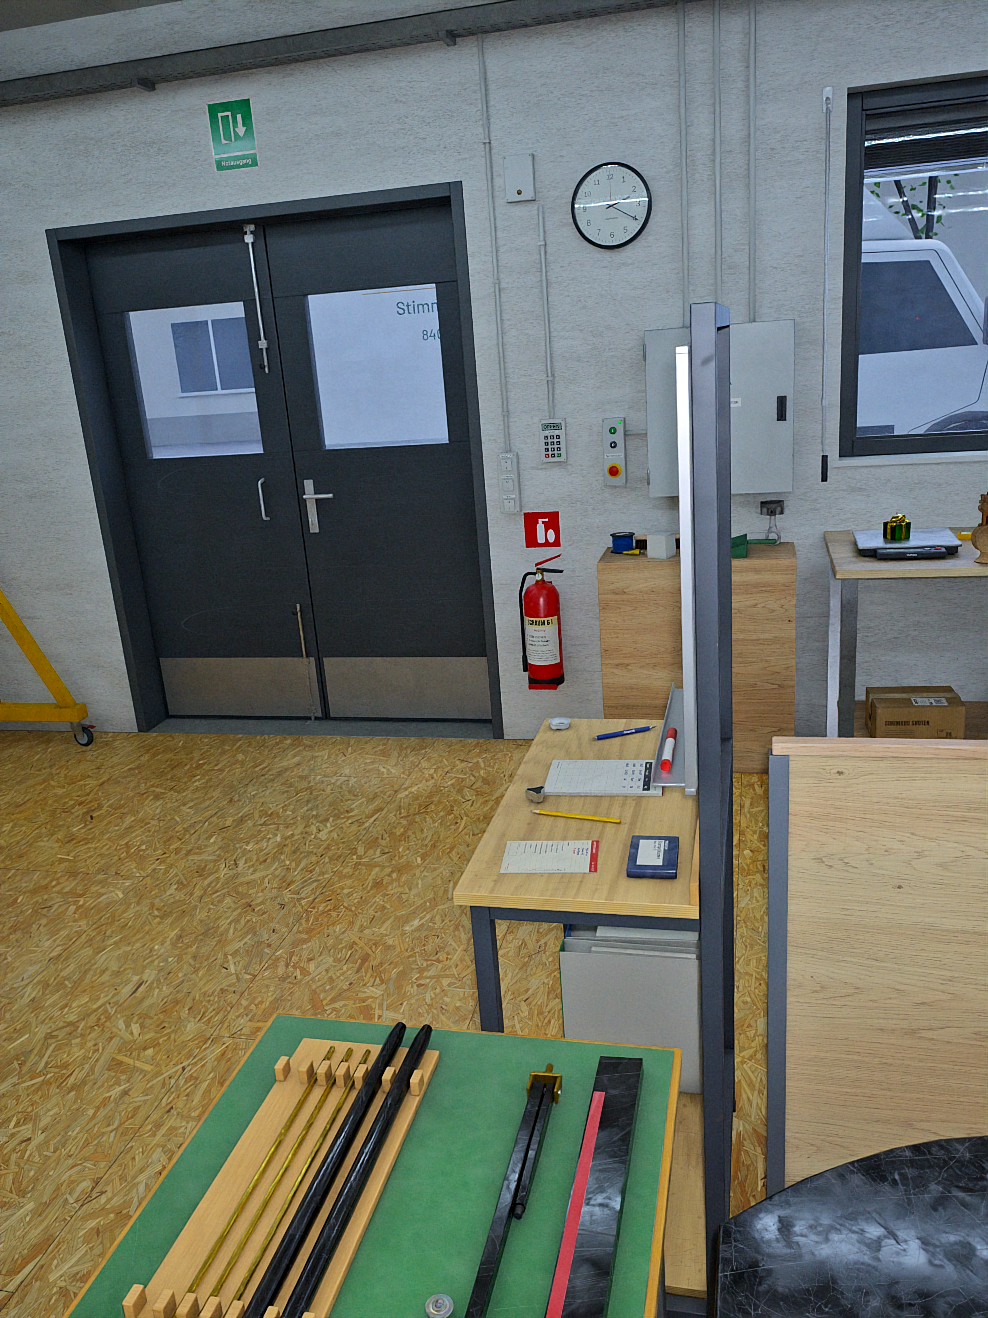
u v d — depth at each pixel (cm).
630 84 379.3
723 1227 113.8
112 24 415.7
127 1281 111.8
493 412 427.2
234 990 298.5
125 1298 105.8
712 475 130.0
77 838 403.9
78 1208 225.0
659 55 374.3
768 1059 174.0
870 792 156.7
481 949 159.4
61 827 414.8
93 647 507.4
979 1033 164.4
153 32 412.9
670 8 369.1
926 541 358.5
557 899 151.9
